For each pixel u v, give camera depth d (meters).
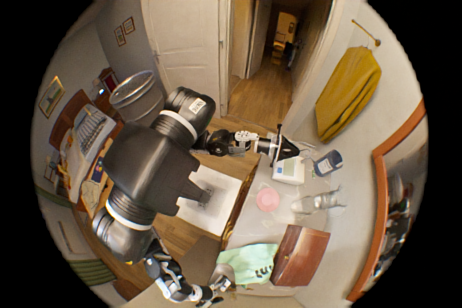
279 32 4.878
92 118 0.917
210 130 1.676
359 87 0.295
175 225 1.053
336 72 0.507
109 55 1.177
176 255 0.871
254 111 1.896
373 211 0.159
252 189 0.479
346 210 0.306
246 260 0.311
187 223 1.078
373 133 0.260
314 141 0.866
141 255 0.114
